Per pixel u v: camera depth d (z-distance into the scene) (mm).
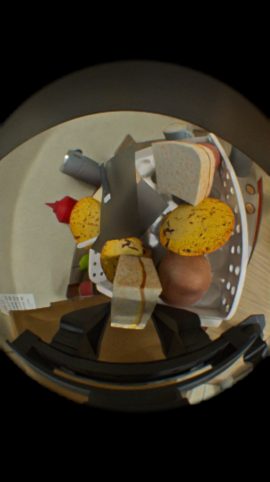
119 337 124
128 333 140
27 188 164
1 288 105
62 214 213
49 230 274
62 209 210
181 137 201
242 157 101
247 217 150
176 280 83
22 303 185
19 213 166
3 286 117
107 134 281
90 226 176
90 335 59
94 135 247
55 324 91
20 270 193
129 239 167
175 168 105
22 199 162
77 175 208
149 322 185
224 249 114
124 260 115
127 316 86
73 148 222
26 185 157
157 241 172
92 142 260
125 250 165
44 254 276
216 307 102
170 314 63
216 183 127
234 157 123
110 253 171
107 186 133
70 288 301
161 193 198
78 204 160
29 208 192
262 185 179
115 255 167
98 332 64
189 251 88
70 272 388
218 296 106
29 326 52
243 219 72
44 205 233
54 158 192
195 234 91
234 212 91
